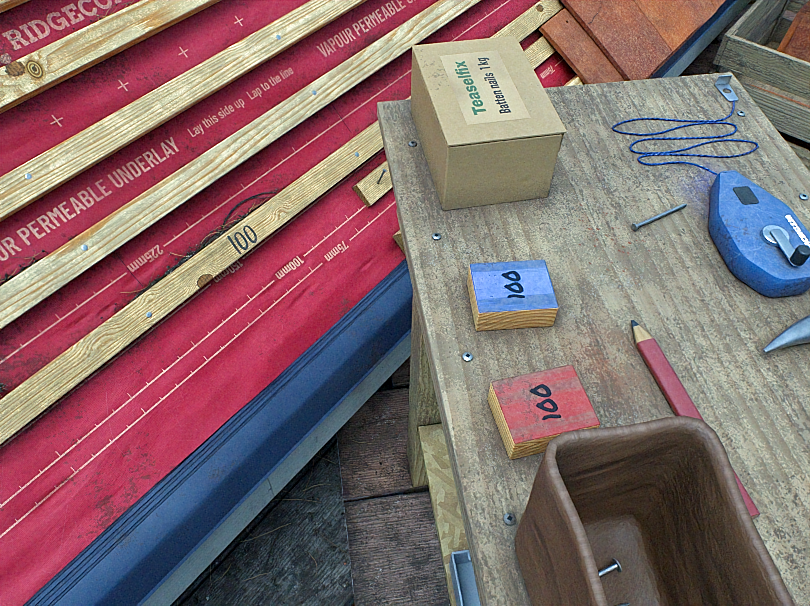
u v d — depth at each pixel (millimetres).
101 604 786
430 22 1151
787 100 1679
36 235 813
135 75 905
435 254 586
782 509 450
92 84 873
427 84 612
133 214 852
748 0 1944
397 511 1226
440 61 635
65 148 818
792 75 1628
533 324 535
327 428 1063
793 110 1676
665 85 745
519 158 587
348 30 1097
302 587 1226
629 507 429
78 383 798
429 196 631
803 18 1980
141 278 870
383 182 1064
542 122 581
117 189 871
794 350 529
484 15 1254
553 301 524
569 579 324
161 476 841
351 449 1299
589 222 613
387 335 1050
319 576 1238
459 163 578
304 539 1279
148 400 849
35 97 831
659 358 513
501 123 579
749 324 544
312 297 986
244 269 945
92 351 809
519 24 1268
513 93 605
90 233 822
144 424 842
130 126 862
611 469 372
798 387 509
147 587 835
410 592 1140
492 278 538
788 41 2029
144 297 848
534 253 589
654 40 1400
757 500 454
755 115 714
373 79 1112
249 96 985
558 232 605
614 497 412
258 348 931
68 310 822
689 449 355
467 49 648
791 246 554
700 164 664
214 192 946
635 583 418
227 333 913
